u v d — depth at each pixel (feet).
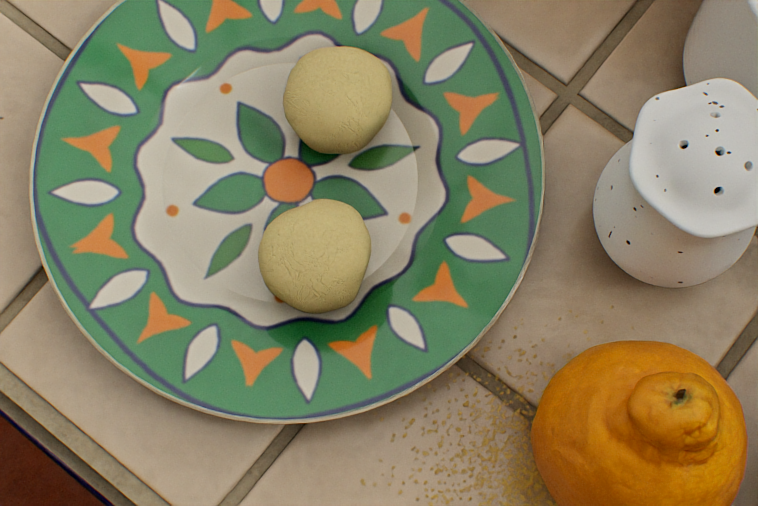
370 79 1.463
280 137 1.550
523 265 1.461
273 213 1.524
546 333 1.503
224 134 1.551
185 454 1.468
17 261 1.530
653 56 1.599
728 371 1.497
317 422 1.478
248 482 1.466
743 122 1.275
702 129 1.263
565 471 1.300
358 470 1.463
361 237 1.423
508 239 1.476
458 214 1.502
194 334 1.461
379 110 1.468
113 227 1.498
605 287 1.518
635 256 1.393
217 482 1.459
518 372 1.491
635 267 1.411
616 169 1.388
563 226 1.538
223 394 1.428
